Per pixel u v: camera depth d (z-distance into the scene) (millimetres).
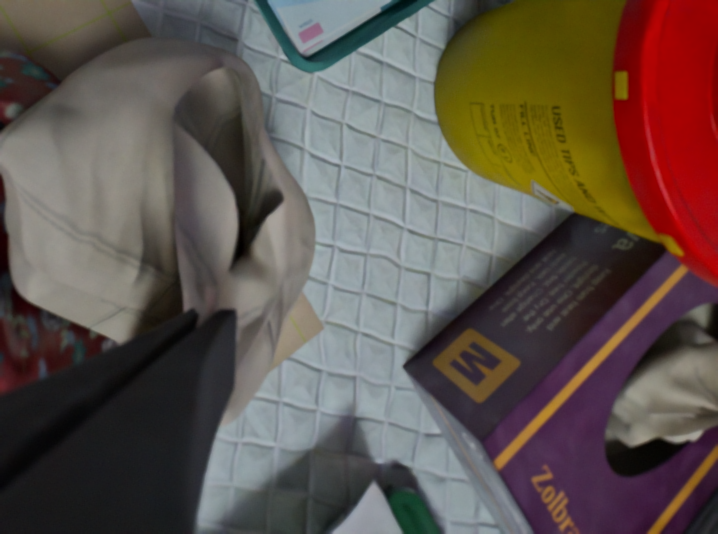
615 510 261
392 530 294
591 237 321
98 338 242
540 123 231
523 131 244
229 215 118
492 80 264
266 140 181
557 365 255
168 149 223
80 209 184
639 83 173
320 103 299
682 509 275
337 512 288
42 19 254
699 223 179
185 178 120
